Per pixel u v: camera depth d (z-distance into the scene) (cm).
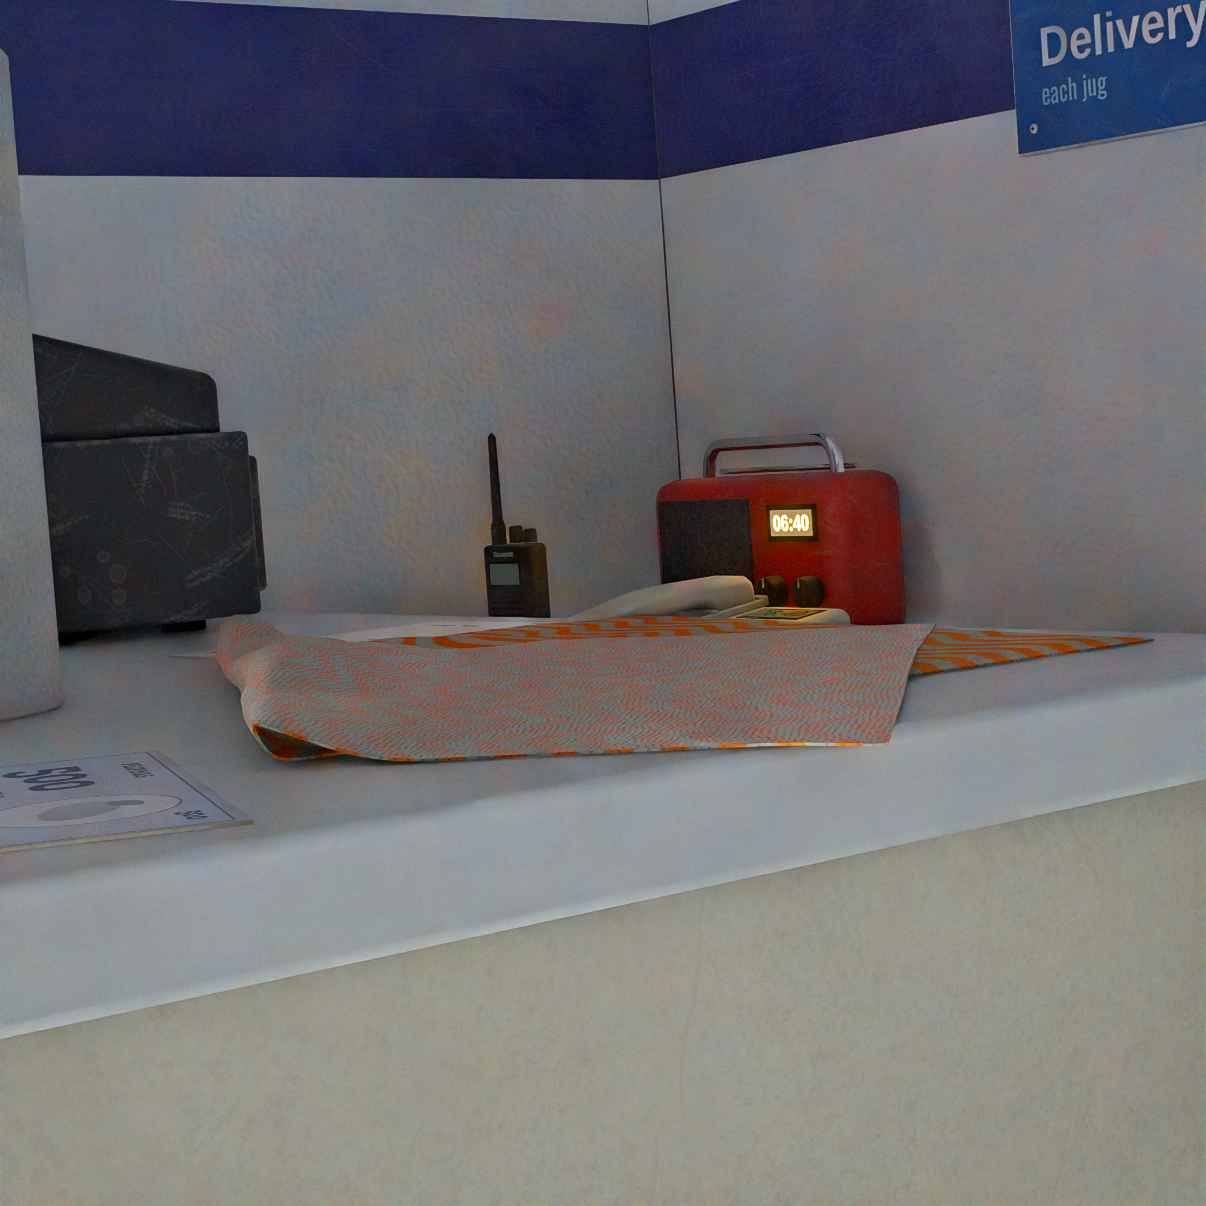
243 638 93.0
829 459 216.1
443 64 226.0
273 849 54.2
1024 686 72.4
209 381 121.8
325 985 56.7
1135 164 195.5
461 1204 59.0
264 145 214.9
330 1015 56.8
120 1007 52.0
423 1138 58.4
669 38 238.1
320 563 218.7
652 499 241.1
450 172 226.6
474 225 228.2
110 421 118.6
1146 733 71.4
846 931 66.4
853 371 222.8
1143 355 196.7
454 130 226.8
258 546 123.9
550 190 233.4
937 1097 68.6
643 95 240.0
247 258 214.0
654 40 239.8
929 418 215.9
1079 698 69.8
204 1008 54.8
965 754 66.9
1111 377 199.4
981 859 69.5
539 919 58.6
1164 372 195.2
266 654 80.4
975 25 207.3
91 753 72.3
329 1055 56.8
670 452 242.4
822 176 223.4
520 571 216.6
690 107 236.7
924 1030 68.2
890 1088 67.5
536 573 216.7
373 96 221.5
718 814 61.7
